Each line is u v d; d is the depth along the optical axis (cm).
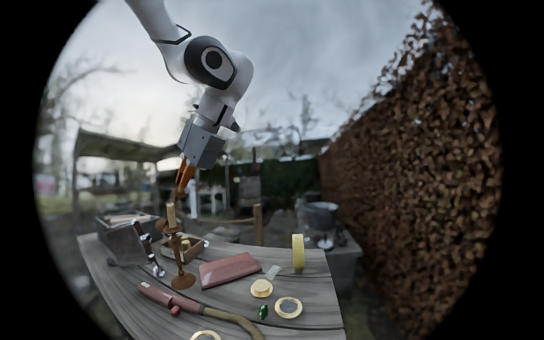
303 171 368.1
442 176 29.8
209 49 16.1
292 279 22.7
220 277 22.5
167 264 24.9
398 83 48.2
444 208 29.1
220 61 18.6
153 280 18.0
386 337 25.4
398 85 51.9
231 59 20.1
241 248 37.0
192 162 25.5
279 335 10.3
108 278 12.5
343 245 82.5
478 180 12.9
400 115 52.7
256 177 307.6
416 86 35.3
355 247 76.2
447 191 26.1
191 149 26.4
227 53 18.9
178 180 30.1
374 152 92.1
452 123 22.0
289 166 378.9
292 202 367.6
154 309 11.2
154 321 8.9
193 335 8.9
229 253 33.9
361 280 84.3
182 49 15.1
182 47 15.3
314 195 191.2
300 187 390.4
